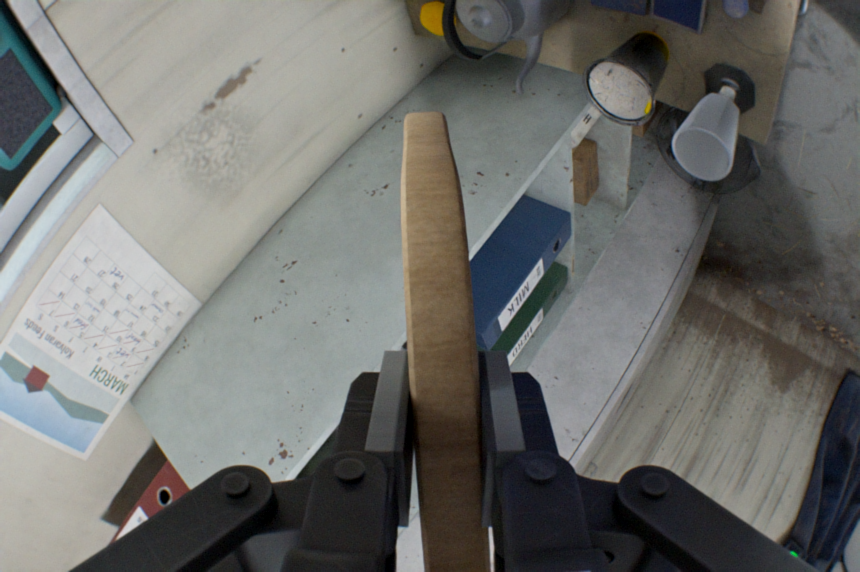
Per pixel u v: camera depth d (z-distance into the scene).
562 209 1.007
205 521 0.061
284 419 0.614
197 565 0.055
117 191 0.549
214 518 0.062
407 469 0.091
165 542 0.055
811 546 1.173
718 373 1.718
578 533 0.062
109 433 0.667
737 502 1.424
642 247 1.381
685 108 0.614
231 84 0.626
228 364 0.681
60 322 0.532
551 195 0.994
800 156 1.197
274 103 0.703
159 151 0.580
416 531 1.096
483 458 0.090
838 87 0.918
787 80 1.045
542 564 0.052
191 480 0.588
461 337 0.099
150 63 0.506
